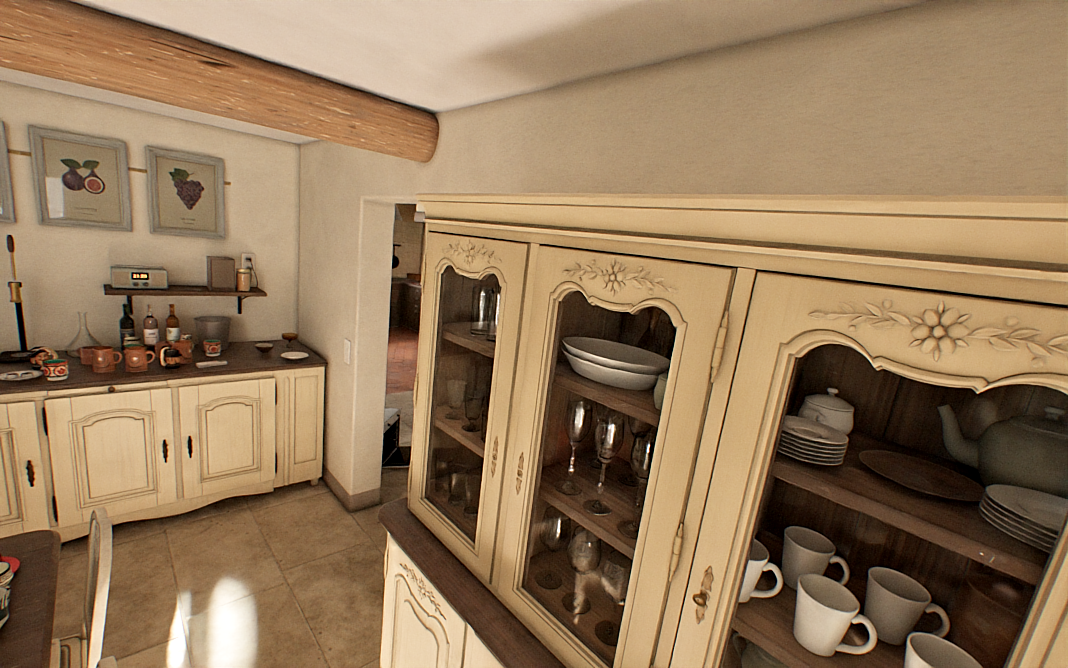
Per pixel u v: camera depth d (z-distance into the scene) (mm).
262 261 3486
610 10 1021
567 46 1230
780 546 1050
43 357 2499
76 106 2675
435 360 1462
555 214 1024
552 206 1007
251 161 3292
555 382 1119
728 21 1008
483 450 1355
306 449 3322
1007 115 793
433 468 1710
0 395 2246
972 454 749
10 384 2284
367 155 2630
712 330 778
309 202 3385
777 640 781
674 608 875
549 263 1050
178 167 3027
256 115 1667
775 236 700
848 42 950
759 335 723
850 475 736
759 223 709
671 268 827
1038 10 760
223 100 1584
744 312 745
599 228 946
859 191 952
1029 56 770
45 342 2821
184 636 2127
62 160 2681
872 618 814
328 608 2373
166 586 2390
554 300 1046
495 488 1252
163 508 2812
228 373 2847
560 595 1225
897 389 909
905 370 590
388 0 1094
